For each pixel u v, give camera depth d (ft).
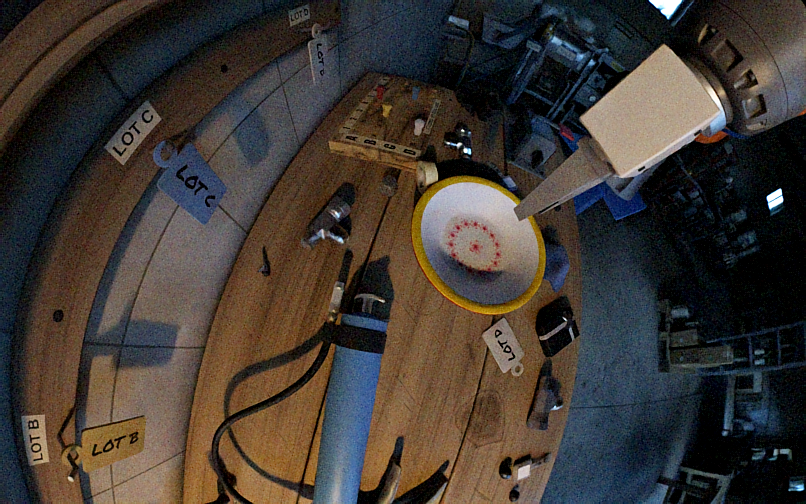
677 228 6.968
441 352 0.943
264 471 0.634
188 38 0.270
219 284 0.877
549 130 1.252
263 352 0.836
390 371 0.891
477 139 1.442
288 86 0.847
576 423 3.309
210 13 0.271
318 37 0.653
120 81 0.167
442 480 0.697
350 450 0.606
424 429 0.815
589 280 4.541
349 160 1.224
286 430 0.733
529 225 1.063
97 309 0.266
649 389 3.695
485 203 1.142
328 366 0.863
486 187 1.101
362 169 1.210
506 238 1.144
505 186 1.284
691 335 3.148
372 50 1.518
